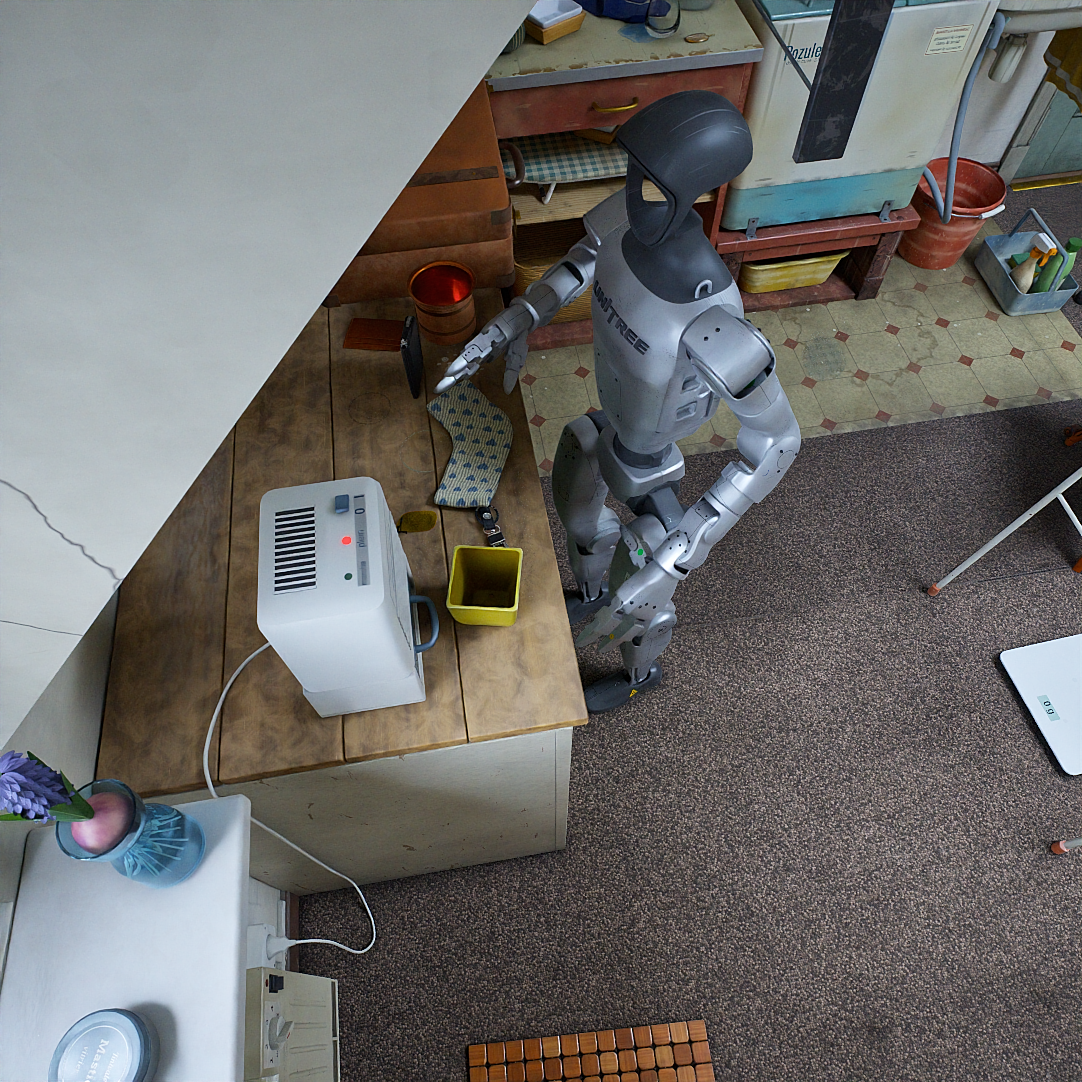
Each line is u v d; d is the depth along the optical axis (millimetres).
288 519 803
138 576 1073
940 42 1853
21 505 376
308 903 1625
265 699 976
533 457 1164
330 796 1052
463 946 1577
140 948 735
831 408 2282
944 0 1776
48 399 323
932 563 2009
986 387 2310
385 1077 1465
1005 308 2458
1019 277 2409
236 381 332
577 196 2079
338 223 277
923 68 1901
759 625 1930
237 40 223
